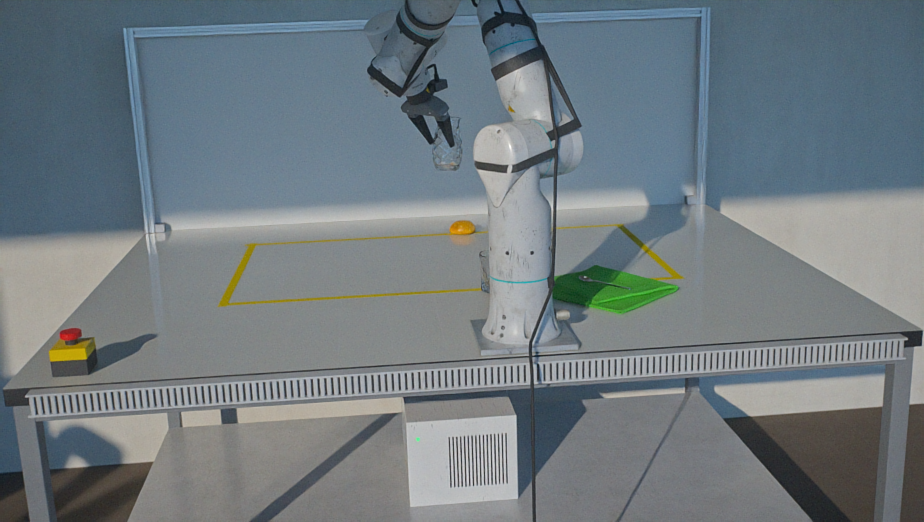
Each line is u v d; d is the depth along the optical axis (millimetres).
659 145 3162
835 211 3515
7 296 3286
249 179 3068
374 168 3096
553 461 2863
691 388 3320
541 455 2903
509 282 1916
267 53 2984
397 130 3074
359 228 3019
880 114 3447
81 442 3431
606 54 3078
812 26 3349
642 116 3135
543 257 1915
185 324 2158
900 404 2007
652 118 3139
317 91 3024
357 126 3060
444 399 2716
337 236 2925
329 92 3028
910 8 3369
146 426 3441
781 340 1939
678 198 3209
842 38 3369
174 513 2642
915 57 3411
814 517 2961
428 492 2626
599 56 3077
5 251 3250
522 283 1911
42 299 3300
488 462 2621
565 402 3275
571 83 3089
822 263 3557
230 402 1834
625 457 2872
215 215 3085
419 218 3129
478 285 2374
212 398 1829
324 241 2868
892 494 2055
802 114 3418
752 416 3674
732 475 2743
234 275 2537
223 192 3070
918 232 3566
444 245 2773
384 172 3101
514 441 2614
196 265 2651
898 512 2067
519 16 1916
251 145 3044
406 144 3087
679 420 3107
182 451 3011
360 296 2318
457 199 3143
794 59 3370
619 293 2219
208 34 2926
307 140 3056
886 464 2042
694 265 2482
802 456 3349
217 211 3082
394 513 2603
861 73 3405
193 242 2913
